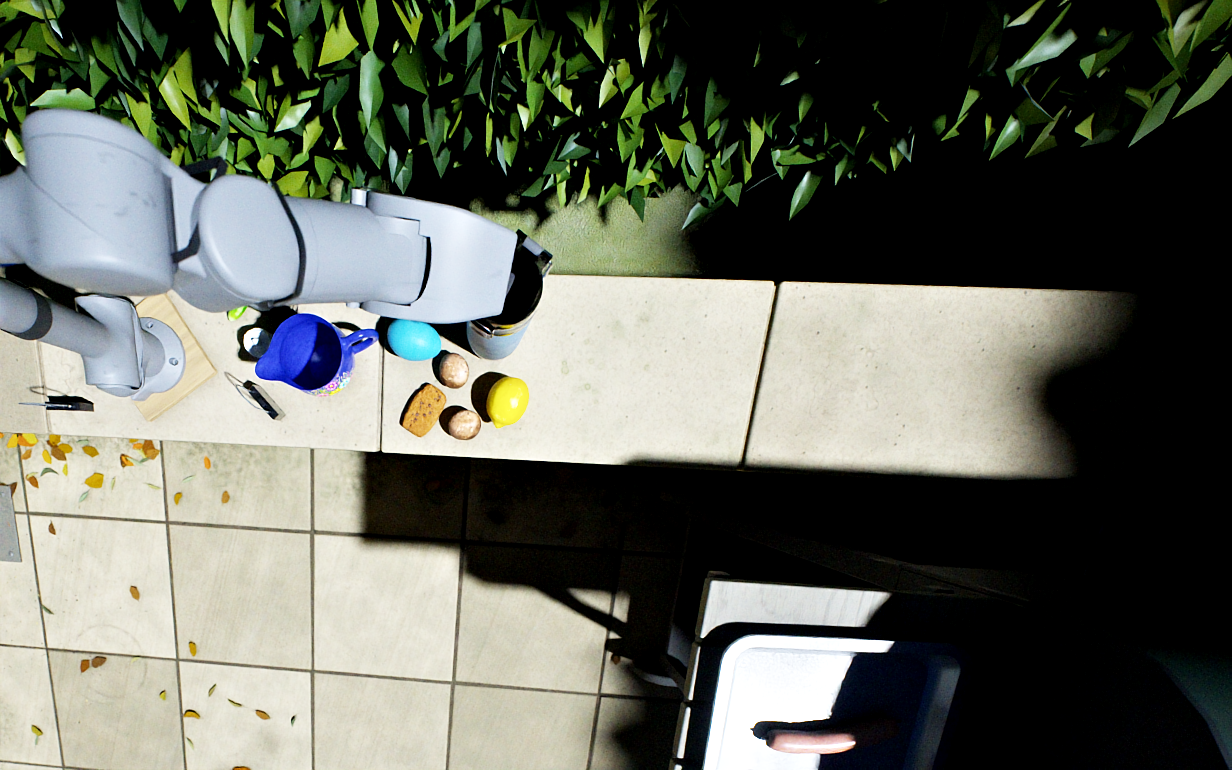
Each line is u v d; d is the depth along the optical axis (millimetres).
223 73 679
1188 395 734
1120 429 751
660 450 809
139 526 1495
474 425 792
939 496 1299
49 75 756
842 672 540
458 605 1476
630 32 769
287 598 1512
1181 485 762
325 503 1434
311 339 794
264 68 704
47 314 534
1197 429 743
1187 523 1210
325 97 694
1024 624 491
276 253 332
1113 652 423
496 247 427
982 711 525
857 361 758
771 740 547
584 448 818
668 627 1360
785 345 760
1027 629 488
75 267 275
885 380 761
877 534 1219
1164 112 568
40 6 576
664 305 760
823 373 765
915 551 1221
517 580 1442
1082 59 537
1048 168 787
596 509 1376
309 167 916
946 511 1306
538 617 1463
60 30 590
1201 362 723
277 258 333
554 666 1495
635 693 1494
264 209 321
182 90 649
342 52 605
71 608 1578
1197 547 1272
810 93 674
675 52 620
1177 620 456
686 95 664
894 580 644
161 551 1508
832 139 984
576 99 714
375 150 797
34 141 260
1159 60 757
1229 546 1266
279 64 679
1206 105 701
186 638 1571
